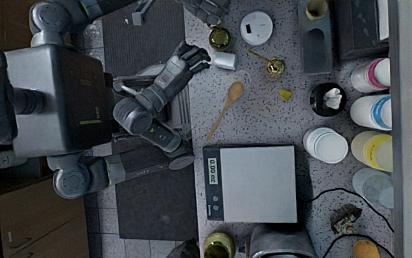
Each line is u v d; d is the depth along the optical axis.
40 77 0.666
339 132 0.836
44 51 0.661
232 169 0.830
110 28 1.935
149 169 0.832
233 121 0.898
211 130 0.902
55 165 0.700
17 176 1.646
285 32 0.848
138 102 0.635
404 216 0.343
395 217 0.362
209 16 0.516
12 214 1.382
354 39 0.675
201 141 0.924
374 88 0.715
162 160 0.838
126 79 1.465
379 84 0.678
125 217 2.008
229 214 0.841
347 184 0.840
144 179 1.958
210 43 0.868
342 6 0.731
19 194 1.430
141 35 1.894
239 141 0.898
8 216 1.359
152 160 0.822
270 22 0.822
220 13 0.529
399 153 0.343
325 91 0.812
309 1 0.792
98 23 1.955
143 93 0.621
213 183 0.859
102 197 2.037
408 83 0.332
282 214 0.809
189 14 0.904
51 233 1.632
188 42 0.911
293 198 0.799
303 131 0.857
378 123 0.663
